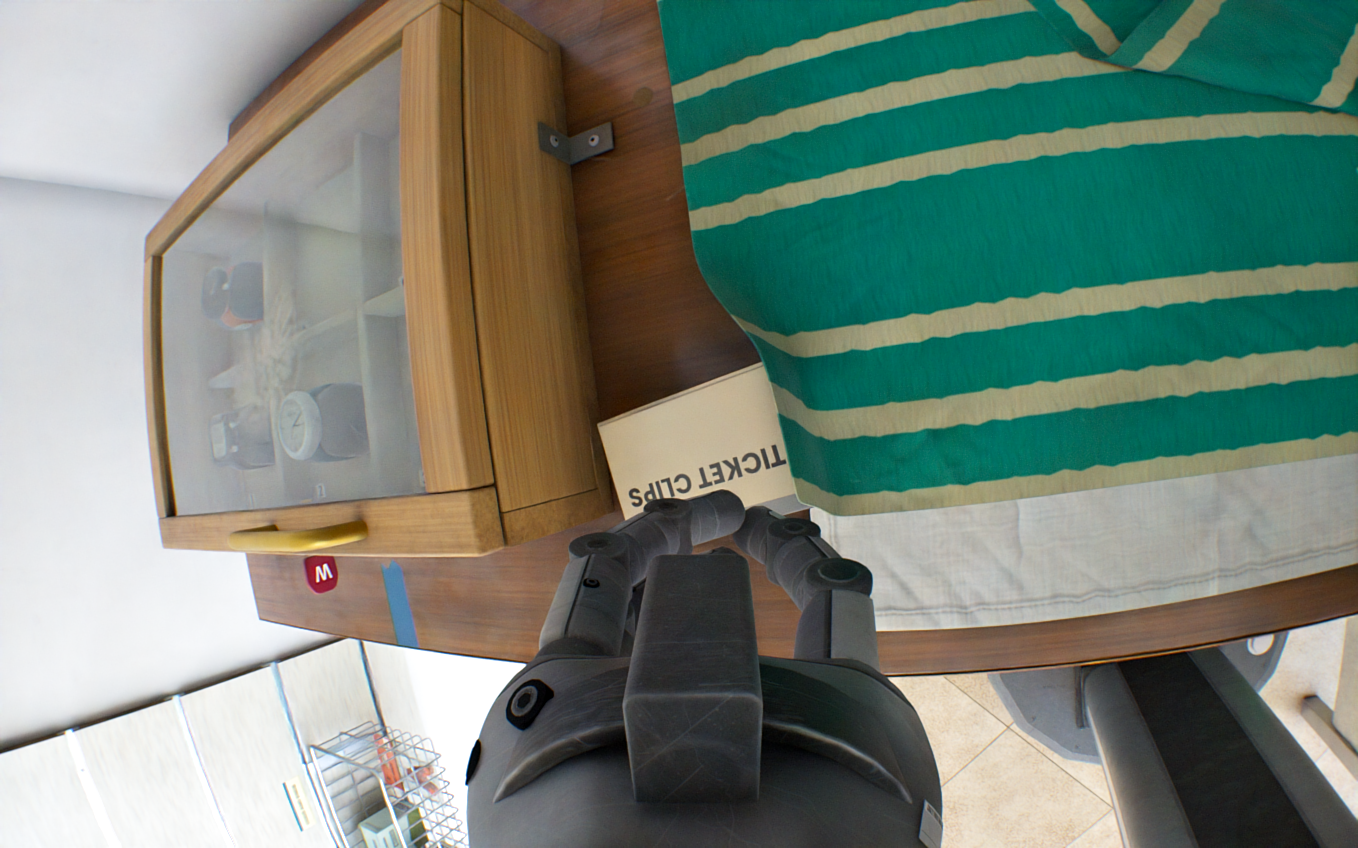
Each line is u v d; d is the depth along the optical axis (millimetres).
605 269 308
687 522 169
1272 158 176
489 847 71
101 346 509
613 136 302
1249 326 189
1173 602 208
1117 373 214
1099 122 208
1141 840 409
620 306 305
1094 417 219
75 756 390
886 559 259
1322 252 170
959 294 238
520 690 89
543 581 335
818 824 62
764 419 240
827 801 66
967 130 231
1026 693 817
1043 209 222
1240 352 191
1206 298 196
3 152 338
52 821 329
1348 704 627
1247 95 176
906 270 247
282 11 371
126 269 539
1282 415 184
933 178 239
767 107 266
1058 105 214
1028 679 816
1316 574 179
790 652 280
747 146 271
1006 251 229
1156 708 591
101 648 461
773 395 227
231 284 389
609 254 306
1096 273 215
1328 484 176
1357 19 141
